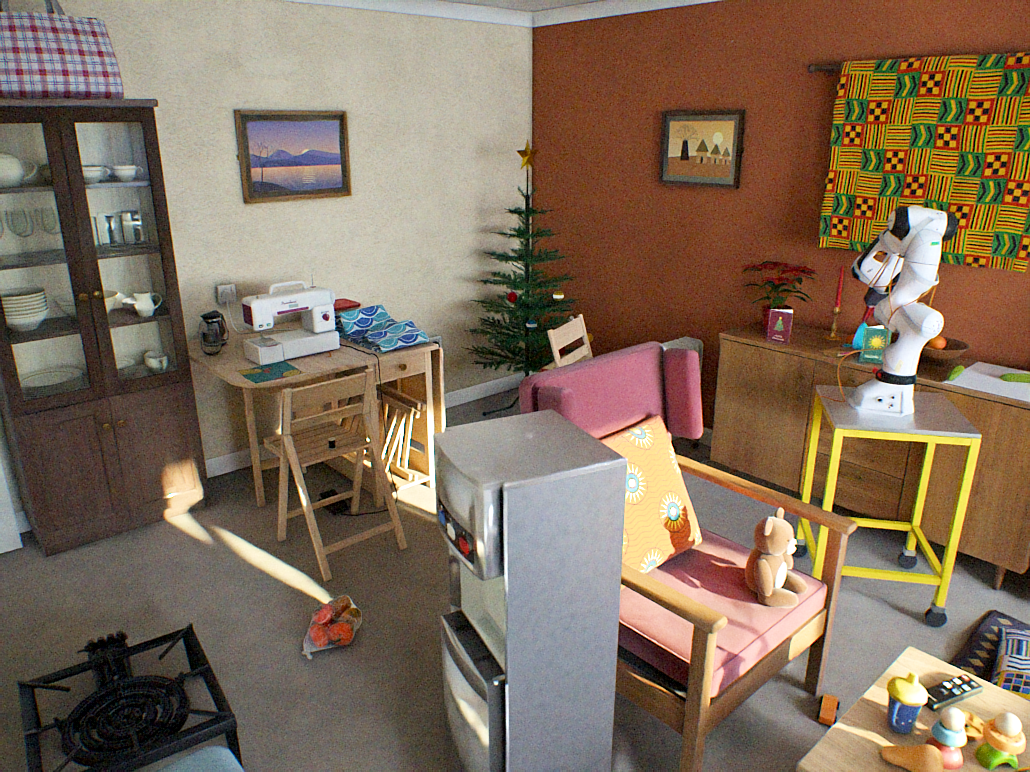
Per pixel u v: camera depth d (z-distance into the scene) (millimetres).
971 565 3076
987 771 1542
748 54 3592
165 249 3144
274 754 2158
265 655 2573
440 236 4529
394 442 3682
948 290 3151
